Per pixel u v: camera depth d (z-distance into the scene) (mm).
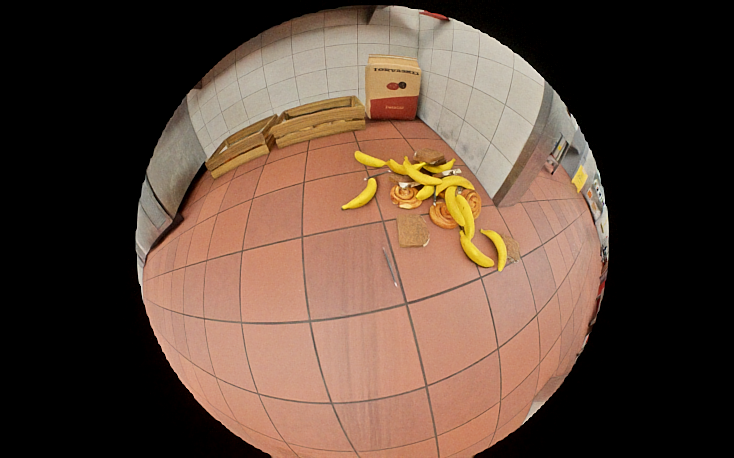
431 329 373
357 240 487
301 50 381
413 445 170
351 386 301
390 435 207
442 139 793
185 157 447
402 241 467
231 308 370
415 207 533
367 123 856
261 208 549
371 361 337
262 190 596
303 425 210
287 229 504
